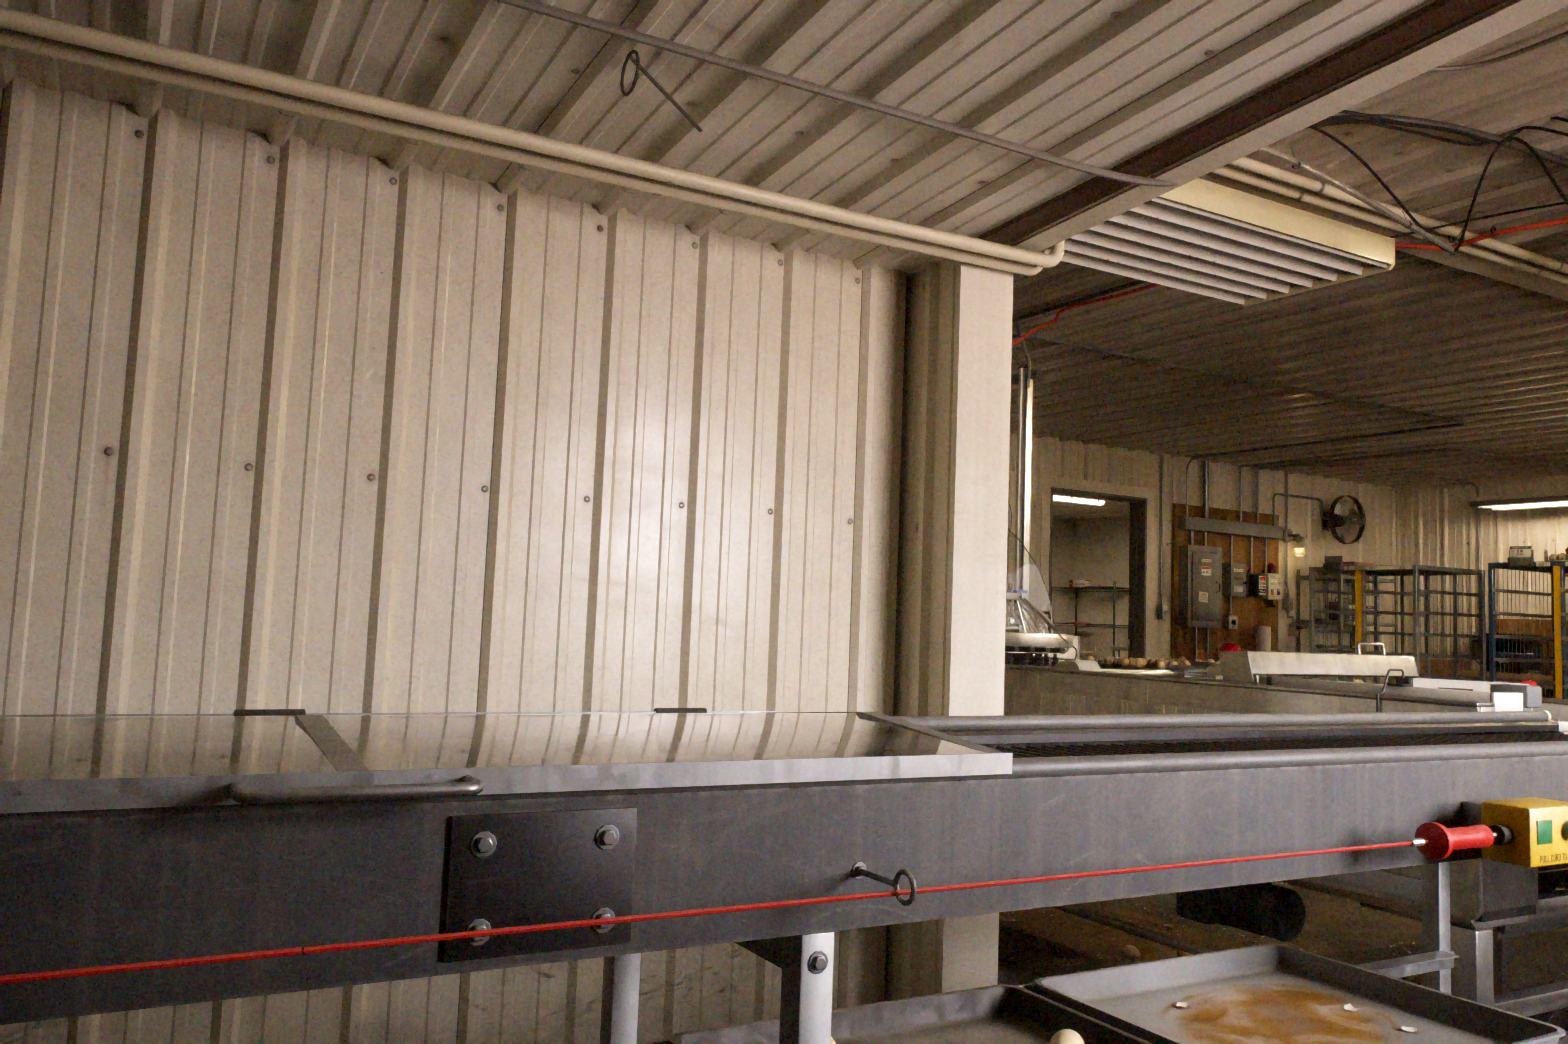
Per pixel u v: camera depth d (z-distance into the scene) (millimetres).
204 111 2244
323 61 2065
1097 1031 1571
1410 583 10462
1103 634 14061
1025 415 5273
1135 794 1250
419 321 2461
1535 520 9588
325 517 2348
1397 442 8242
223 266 2282
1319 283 3628
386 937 870
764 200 2498
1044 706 3491
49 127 2152
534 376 2577
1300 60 2053
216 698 2233
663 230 2750
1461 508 10116
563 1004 2529
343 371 2380
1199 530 9159
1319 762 1394
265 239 2322
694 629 2710
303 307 2350
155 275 2206
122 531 2156
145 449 2190
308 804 847
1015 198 2618
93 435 2156
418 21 1936
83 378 2156
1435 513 10311
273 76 2026
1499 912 2404
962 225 2772
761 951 1106
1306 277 3630
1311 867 1381
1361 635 7197
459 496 2480
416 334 2456
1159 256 3441
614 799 964
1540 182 3440
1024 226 2745
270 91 2084
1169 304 5009
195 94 2173
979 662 2838
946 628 2860
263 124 2294
